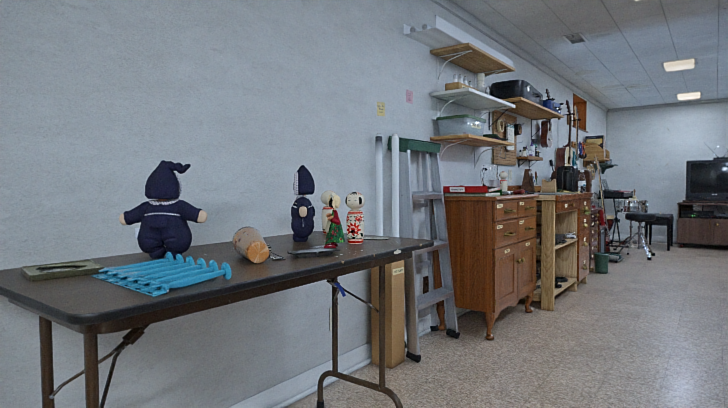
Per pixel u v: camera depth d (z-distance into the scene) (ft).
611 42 13.323
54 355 4.289
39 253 4.179
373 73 8.179
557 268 13.619
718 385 7.122
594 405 6.509
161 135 5.077
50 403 3.554
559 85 17.803
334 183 7.397
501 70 11.189
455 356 8.396
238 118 5.889
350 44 7.653
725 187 21.013
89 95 4.487
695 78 18.015
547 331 9.777
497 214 9.140
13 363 4.039
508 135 12.962
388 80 8.555
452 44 9.357
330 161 7.310
